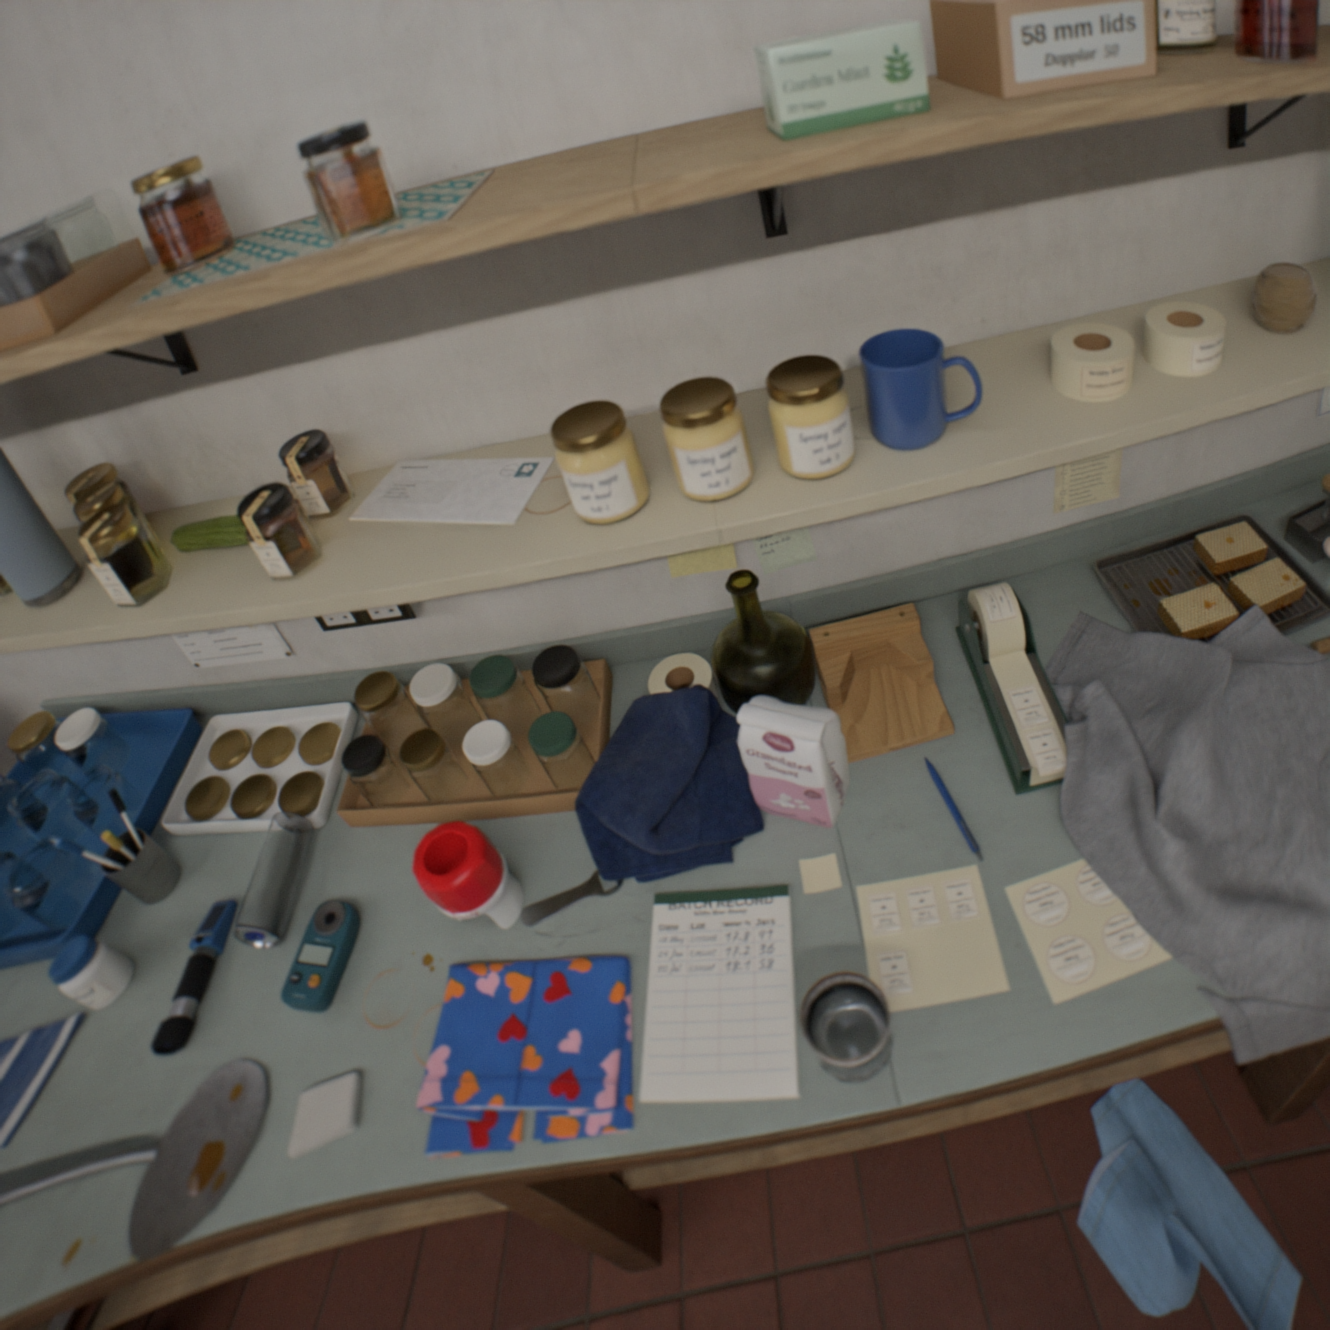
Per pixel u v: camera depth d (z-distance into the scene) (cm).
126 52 65.1
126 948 70.0
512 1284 92.4
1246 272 89.7
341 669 103.1
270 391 83.1
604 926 70.0
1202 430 99.8
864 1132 90.0
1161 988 53.7
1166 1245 82.1
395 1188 50.1
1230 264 88.9
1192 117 80.0
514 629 102.0
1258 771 66.3
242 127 70.3
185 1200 51.5
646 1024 59.5
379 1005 63.2
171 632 67.8
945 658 94.9
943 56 69.0
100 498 72.8
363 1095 55.9
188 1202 51.4
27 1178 55.2
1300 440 103.5
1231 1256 84.0
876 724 86.1
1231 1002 51.0
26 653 97.9
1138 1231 84.8
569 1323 88.9
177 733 100.1
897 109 58.6
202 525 76.0
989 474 68.3
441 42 69.5
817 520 68.4
